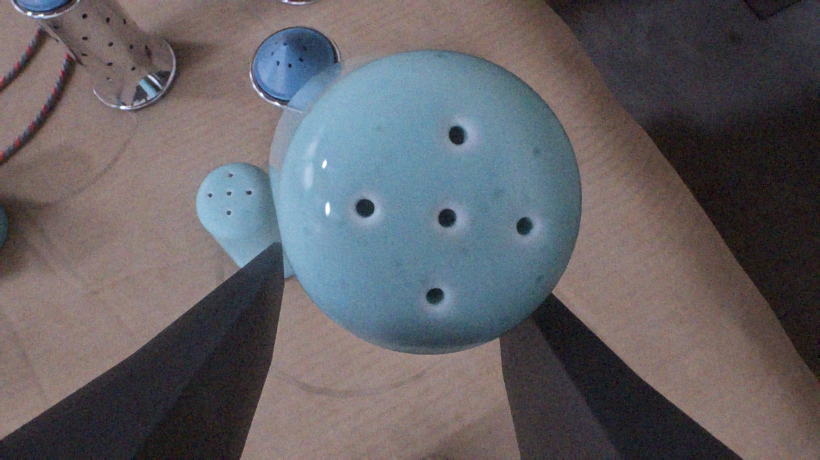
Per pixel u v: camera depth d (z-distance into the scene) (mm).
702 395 330
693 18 1273
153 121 409
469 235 73
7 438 64
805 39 1238
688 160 1177
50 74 427
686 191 385
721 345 337
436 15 418
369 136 70
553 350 85
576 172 79
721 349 337
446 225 74
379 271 72
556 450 85
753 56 1235
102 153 404
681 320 343
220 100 410
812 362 1047
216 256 375
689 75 1233
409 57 75
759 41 1245
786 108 1195
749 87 1215
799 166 1157
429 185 71
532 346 94
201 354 79
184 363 78
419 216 72
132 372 75
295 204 74
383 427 337
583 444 77
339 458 334
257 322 97
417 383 343
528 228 76
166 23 433
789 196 1140
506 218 73
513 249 74
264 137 399
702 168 1170
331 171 71
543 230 75
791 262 1102
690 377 333
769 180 1152
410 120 70
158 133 406
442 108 71
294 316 360
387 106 71
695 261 357
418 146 71
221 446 88
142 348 80
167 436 70
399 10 421
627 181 373
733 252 1116
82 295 374
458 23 415
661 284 350
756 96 1208
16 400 357
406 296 74
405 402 340
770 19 1258
